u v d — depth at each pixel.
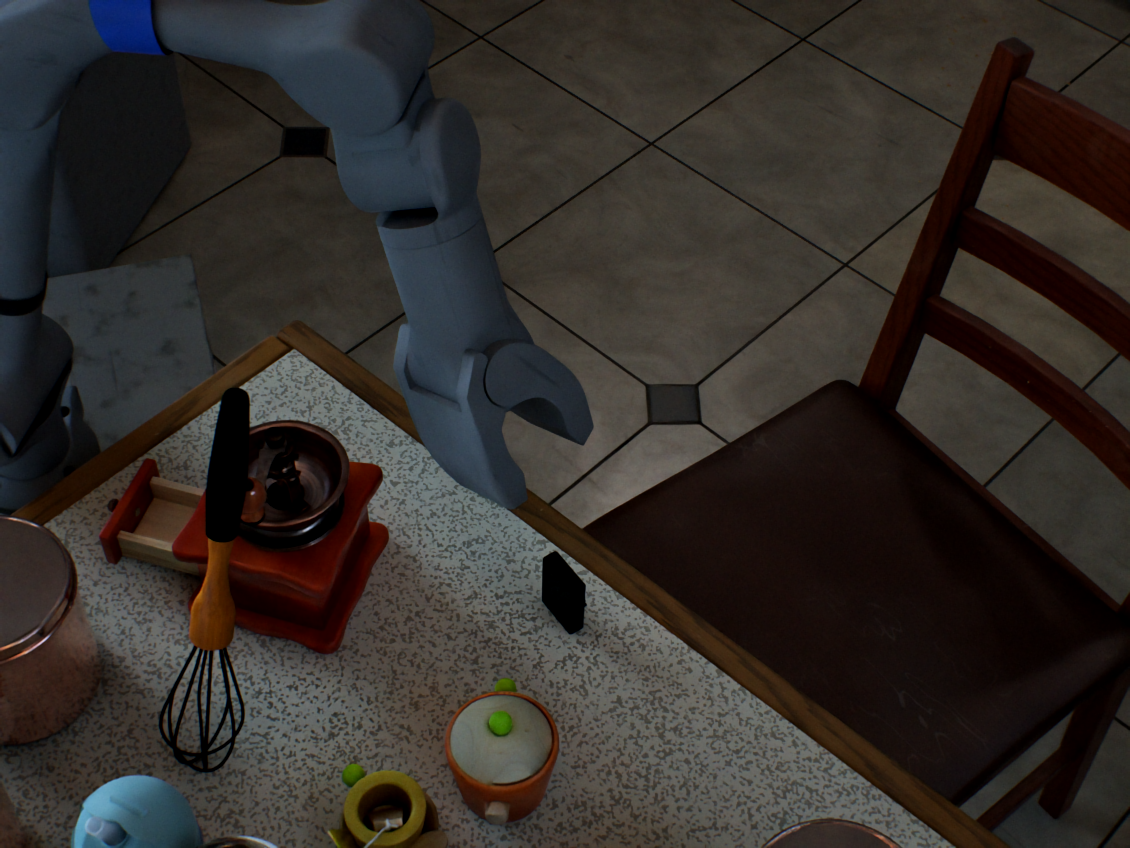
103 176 2.373
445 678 1.166
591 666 1.175
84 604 1.198
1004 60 1.458
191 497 1.225
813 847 0.960
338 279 2.471
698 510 1.601
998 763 1.448
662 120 2.732
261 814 1.094
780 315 2.445
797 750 1.135
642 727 1.144
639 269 2.501
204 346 1.447
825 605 1.527
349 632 1.188
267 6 0.940
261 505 1.026
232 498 0.995
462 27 2.884
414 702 1.152
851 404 1.699
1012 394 2.354
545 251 2.522
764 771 1.124
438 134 0.958
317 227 2.544
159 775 1.111
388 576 1.221
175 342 1.449
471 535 1.248
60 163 2.247
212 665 1.168
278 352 1.364
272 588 1.150
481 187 2.613
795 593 1.535
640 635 1.193
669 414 2.312
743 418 2.312
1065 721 2.008
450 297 1.012
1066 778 1.830
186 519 1.229
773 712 1.154
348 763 1.120
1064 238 2.570
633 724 1.145
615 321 2.429
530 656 1.179
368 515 1.257
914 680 1.479
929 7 2.957
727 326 2.428
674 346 2.399
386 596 1.210
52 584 1.066
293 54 0.919
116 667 1.165
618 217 2.576
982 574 1.559
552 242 2.535
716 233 2.558
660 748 1.134
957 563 1.566
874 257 2.531
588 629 1.195
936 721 1.454
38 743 1.124
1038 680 1.486
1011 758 1.465
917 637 1.508
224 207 2.568
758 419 2.312
